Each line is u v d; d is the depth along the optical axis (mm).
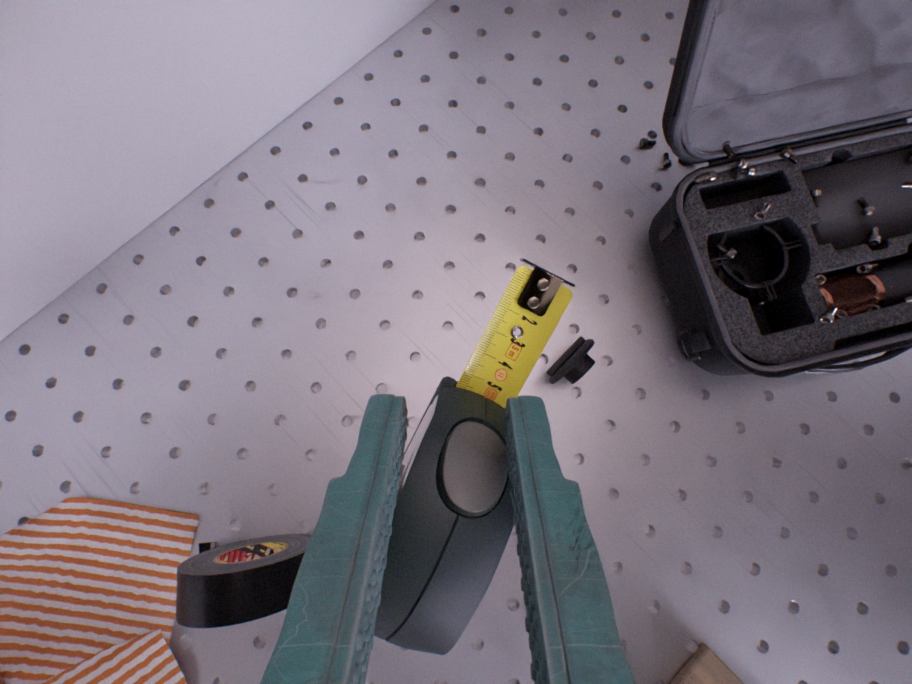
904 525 449
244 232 497
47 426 452
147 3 341
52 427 452
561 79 543
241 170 512
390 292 487
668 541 442
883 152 444
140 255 492
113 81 364
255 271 488
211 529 436
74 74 341
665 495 450
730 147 410
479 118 531
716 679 408
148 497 441
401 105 532
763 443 463
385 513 98
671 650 423
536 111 534
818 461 460
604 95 540
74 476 443
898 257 443
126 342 470
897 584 438
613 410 466
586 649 72
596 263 498
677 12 566
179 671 403
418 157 519
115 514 436
